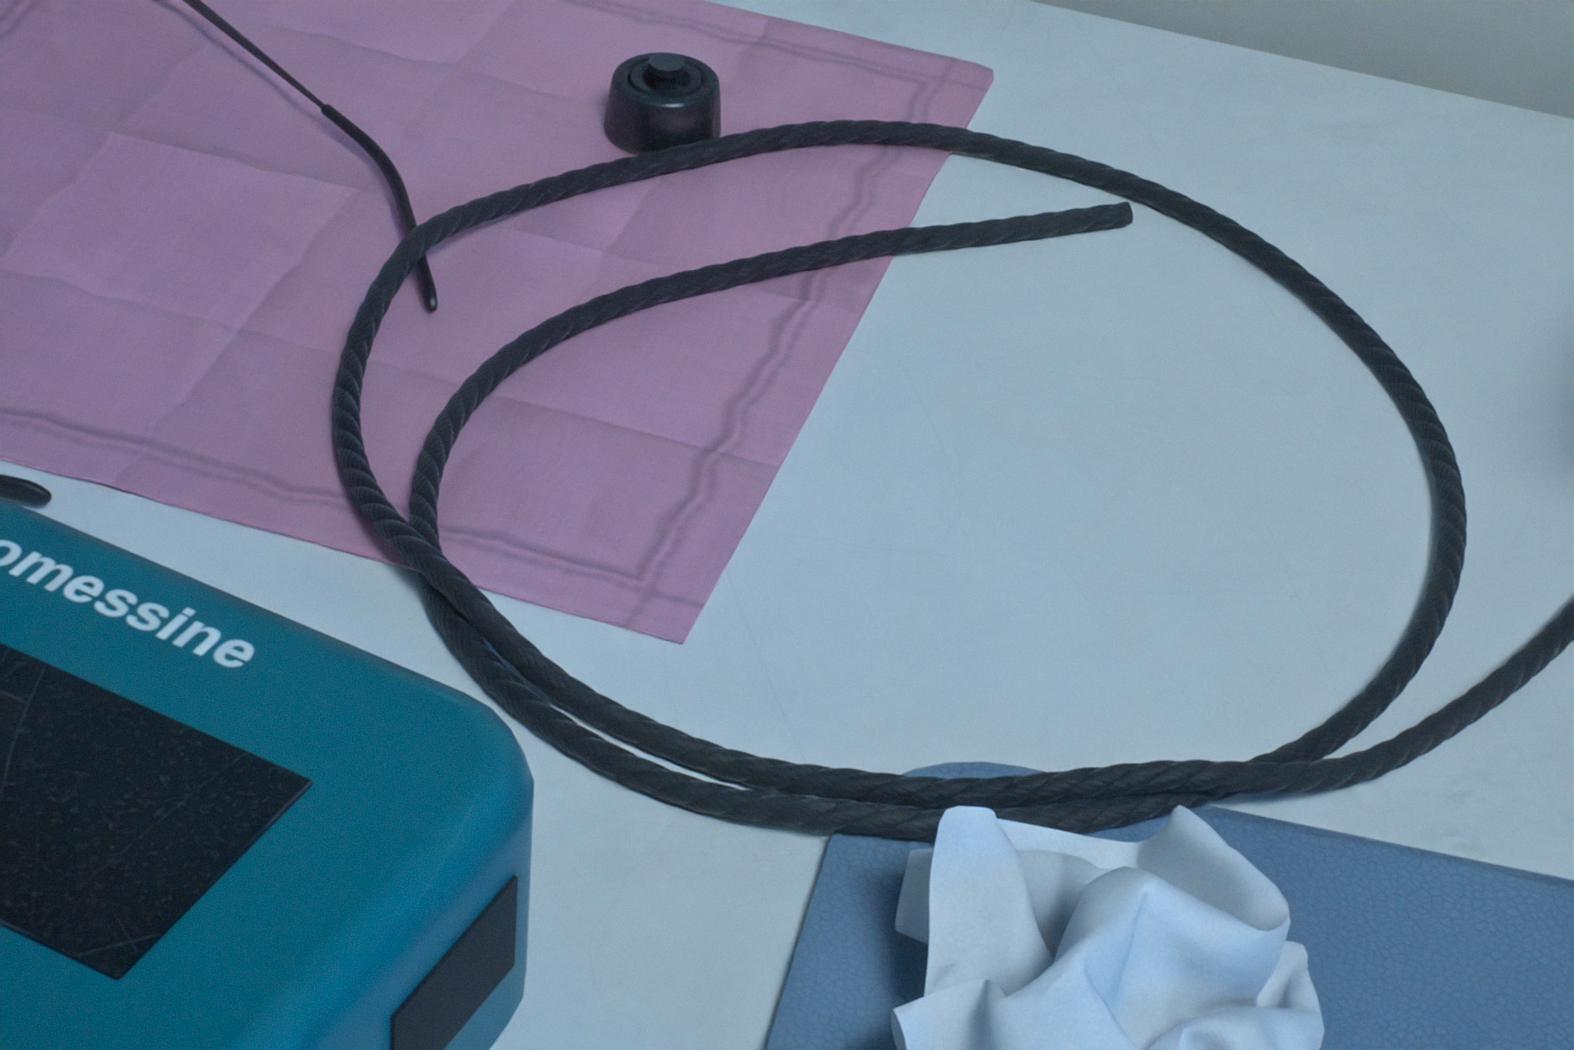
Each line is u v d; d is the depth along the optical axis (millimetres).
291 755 356
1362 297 531
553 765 420
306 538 454
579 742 419
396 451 472
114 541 451
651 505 467
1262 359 513
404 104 555
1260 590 463
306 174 534
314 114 550
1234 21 616
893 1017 364
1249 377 509
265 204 525
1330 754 434
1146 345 514
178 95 552
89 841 342
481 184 536
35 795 347
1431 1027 390
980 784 412
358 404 476
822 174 547
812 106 567
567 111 558
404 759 357
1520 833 424
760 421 486
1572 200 563
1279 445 494
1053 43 595
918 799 412
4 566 380
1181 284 530
